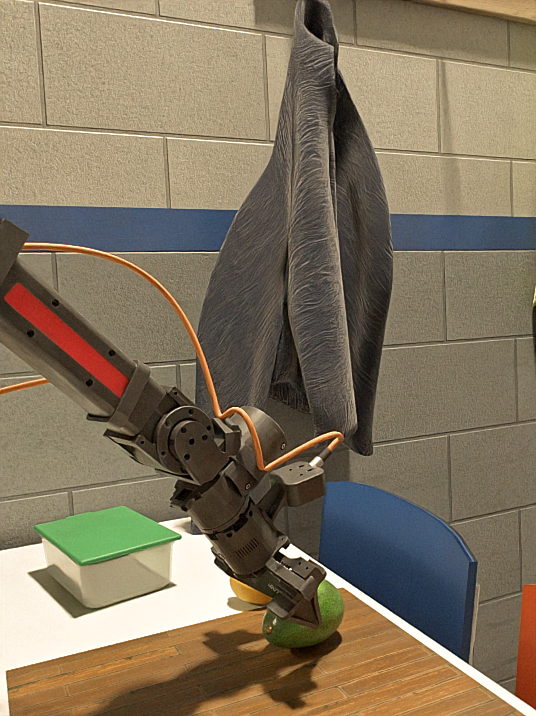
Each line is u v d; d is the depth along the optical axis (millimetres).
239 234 1108
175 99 1161
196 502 588
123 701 607
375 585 990
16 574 935
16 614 805
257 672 645
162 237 1161
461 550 767
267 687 618
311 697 599
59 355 493
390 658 659
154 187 1152
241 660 669
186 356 1188
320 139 1139
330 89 1146
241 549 614
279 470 681
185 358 1187
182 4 1159
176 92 1161
